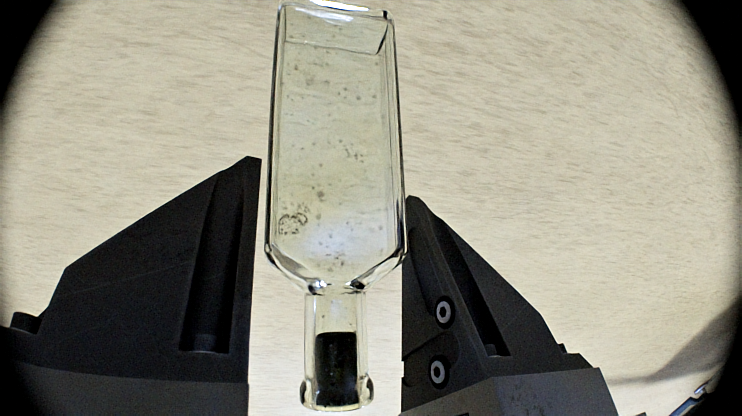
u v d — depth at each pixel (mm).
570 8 190
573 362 84
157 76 194
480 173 258
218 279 66
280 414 478
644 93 227
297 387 432
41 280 285
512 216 287
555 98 226
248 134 223
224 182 81
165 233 62
